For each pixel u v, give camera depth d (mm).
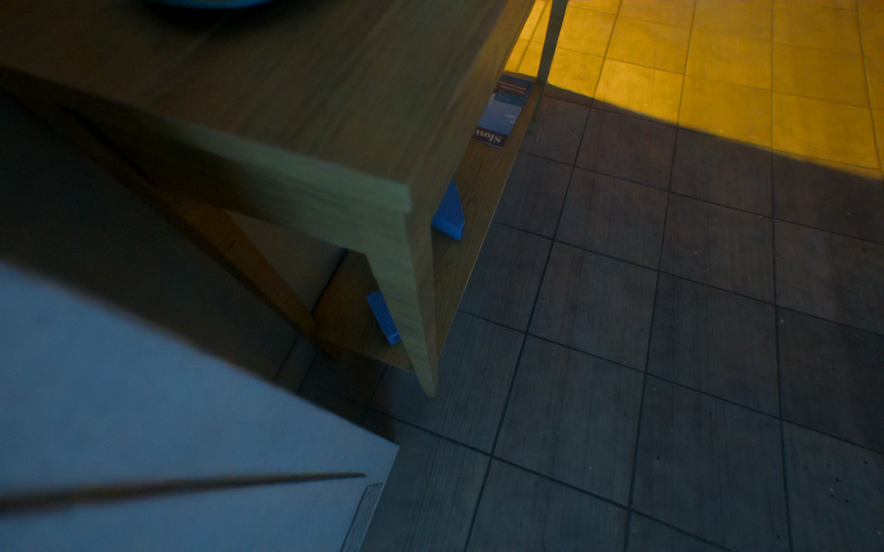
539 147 1294
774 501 828
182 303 522
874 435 895
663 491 831
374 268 331
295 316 676
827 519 818
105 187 389
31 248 350
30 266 354
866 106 1399
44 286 100
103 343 119
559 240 1124
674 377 943
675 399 920
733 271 1085
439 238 883
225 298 598
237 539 233
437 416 894
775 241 1132
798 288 1062
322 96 218
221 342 621
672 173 1251
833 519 818
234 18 250
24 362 102
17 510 111
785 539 799
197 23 247
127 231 422
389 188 194
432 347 571
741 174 1251
